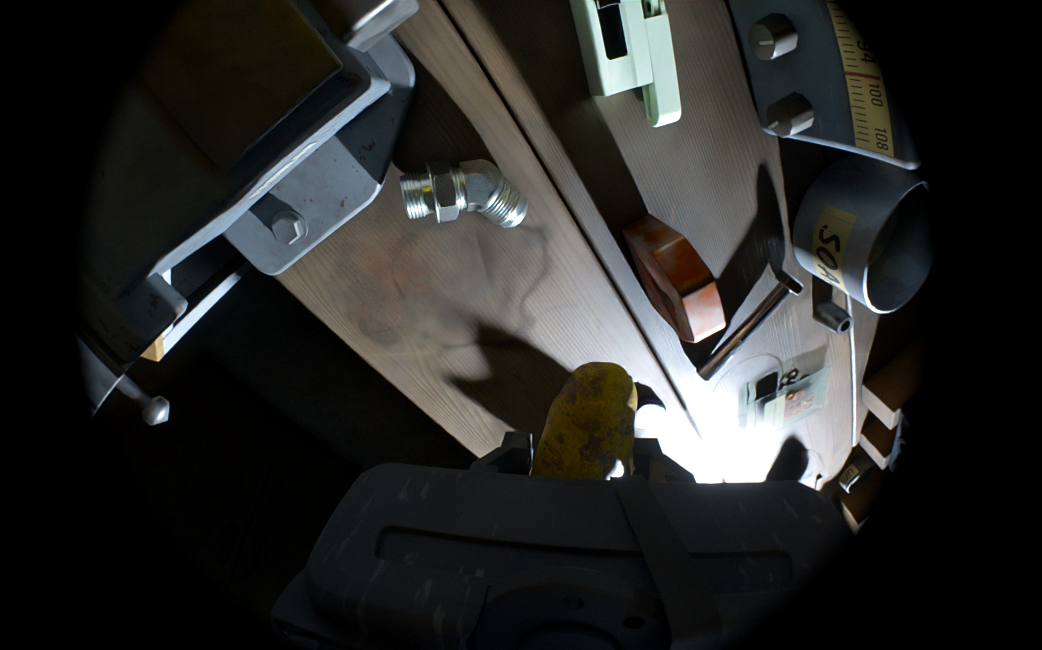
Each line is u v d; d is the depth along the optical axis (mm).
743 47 222
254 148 137
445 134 232
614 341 323
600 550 120
